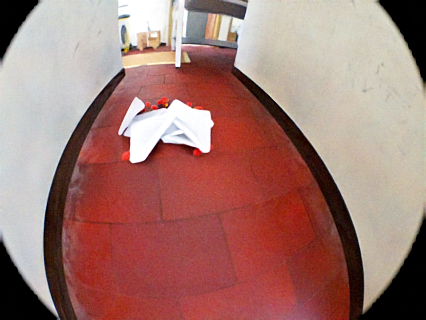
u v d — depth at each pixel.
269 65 0.613
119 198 0.304
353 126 0.256
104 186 0.313
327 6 0.144
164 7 1.385
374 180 0.178
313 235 0.286
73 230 0.200
